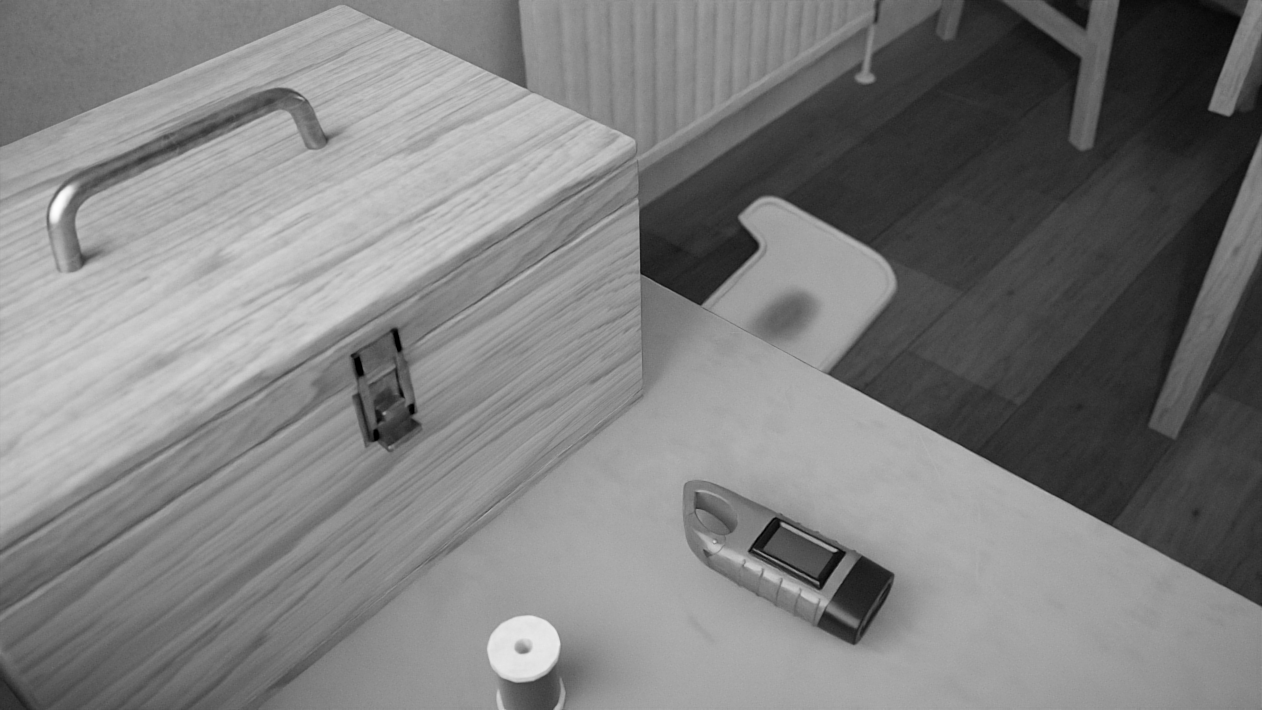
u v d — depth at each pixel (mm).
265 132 533
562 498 583
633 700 498
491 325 502
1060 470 1569
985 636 518
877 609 513
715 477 592
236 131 534
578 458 604
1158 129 2208
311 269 455
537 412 561
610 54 1690
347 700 501
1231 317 1455
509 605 536
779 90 2234
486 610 534
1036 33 2509
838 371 1724
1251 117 2232
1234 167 2106
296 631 494
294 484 452
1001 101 2299
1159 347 1749
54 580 386
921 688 499
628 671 508
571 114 540
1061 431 1623
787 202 1952
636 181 537
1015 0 2235
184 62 1270
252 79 571
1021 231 1976
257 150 522
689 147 2082
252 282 450
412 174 505
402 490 507
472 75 570
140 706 443
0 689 509
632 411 629
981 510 572
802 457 601
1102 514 1511
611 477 593
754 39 1965
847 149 2181
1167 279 1870
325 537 481
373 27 611
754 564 514
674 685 503
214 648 460
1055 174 2103
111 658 420
